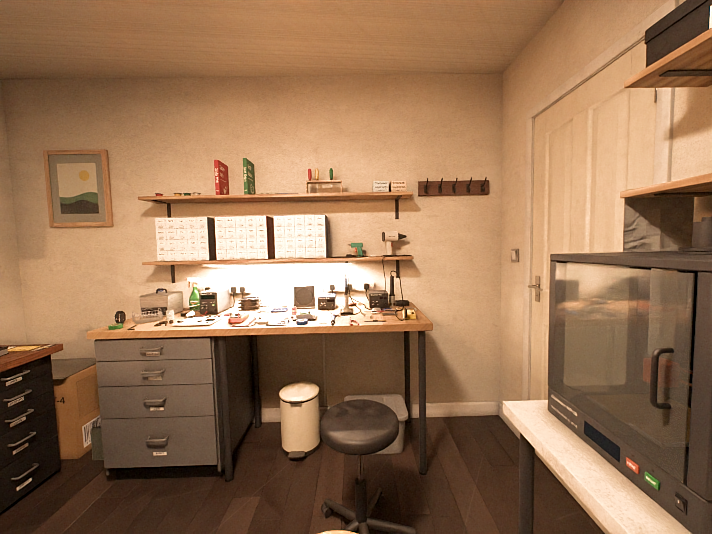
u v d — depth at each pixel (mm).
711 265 465
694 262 488
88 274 2127
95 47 1735
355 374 2209
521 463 898
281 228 1952
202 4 1447
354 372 2208
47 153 2046
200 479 1670
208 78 2056
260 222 1947
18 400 1540
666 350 519
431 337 2202
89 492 1596
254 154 2095
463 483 1603
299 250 1963
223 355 1609
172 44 1724
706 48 708
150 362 1583
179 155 2086
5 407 1483
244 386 2016
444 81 2086
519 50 1844
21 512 1482
